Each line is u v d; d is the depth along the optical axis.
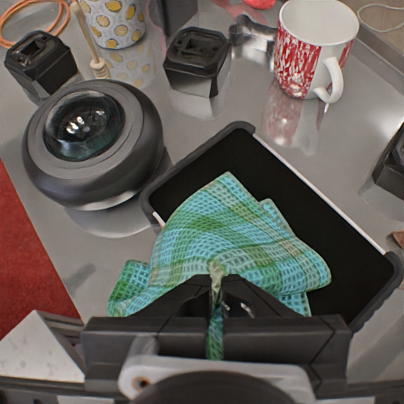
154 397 0.079
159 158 0.330
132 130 0.306
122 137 0.304
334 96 0.332
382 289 0.268
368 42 0.424
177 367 0.090
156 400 0.077
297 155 0.368
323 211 0.302
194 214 0.268
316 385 0.100
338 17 0.352
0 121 0.412
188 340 0.107
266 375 0.089
